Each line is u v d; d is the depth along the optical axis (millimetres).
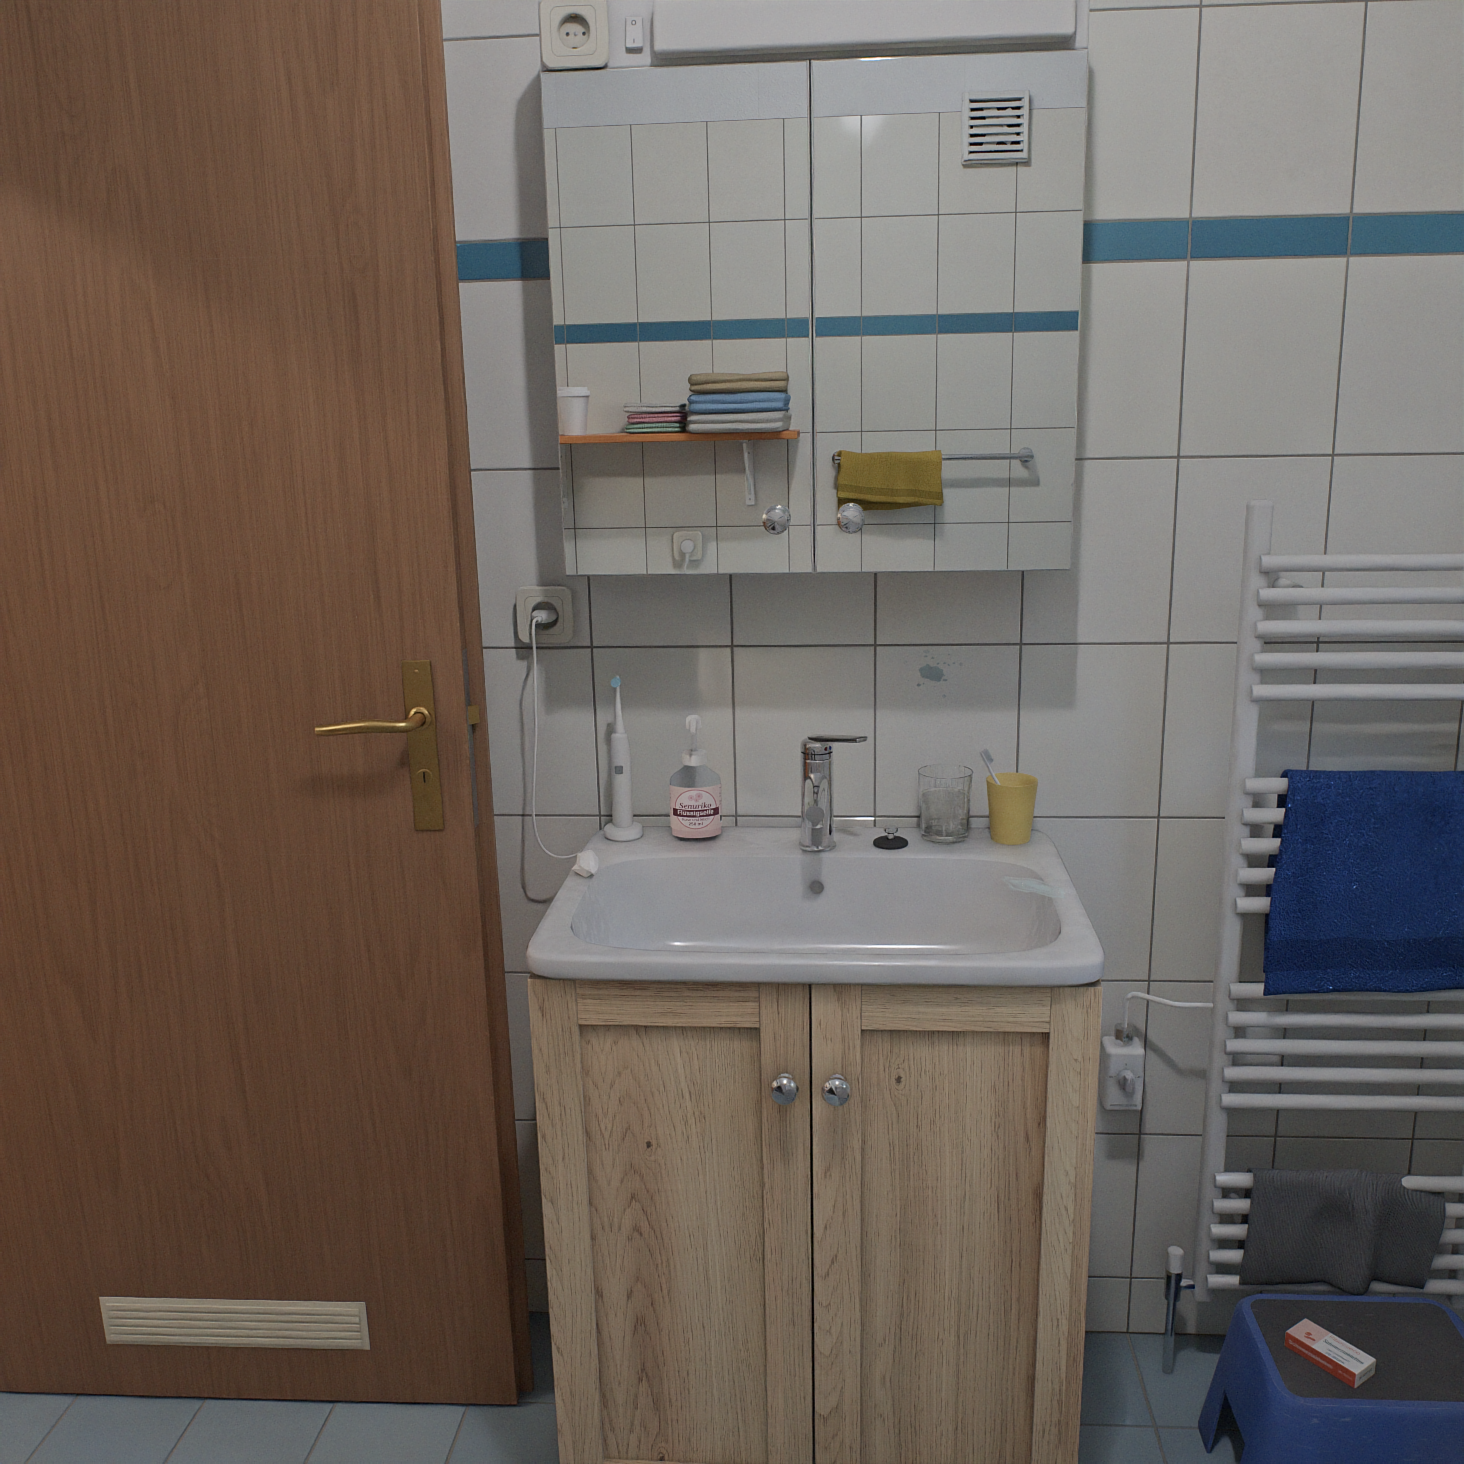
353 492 1644
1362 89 1640
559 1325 1604
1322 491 1759
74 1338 1965
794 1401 1603
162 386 1624
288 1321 1936
